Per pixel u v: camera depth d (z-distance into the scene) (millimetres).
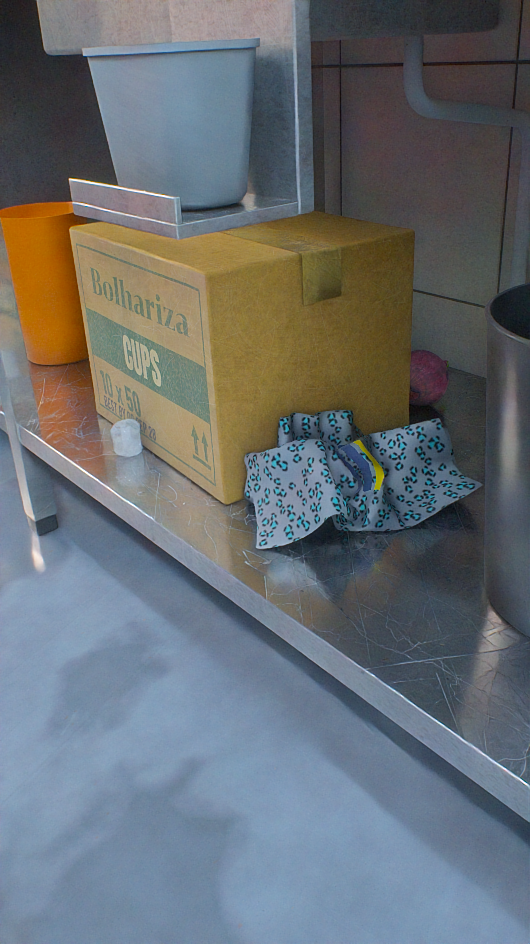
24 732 805
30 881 660
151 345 872
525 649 625
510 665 610
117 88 456
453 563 731
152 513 836
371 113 1173
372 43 1131
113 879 658
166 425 905
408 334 908
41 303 1199
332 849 672
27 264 1172
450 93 1060
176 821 704
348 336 854
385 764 748
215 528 804
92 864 671
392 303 876
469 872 648
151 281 830
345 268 821
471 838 675
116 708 829
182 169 446
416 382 1000
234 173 460
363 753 761
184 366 824
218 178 454
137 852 679
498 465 607
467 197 1091
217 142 444
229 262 766
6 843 693
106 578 1034
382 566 732
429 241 1166
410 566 730
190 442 868
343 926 613
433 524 791
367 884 643
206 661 885
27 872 667
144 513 837
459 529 780
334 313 832
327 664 652
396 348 904
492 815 694
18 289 1201
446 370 1012
